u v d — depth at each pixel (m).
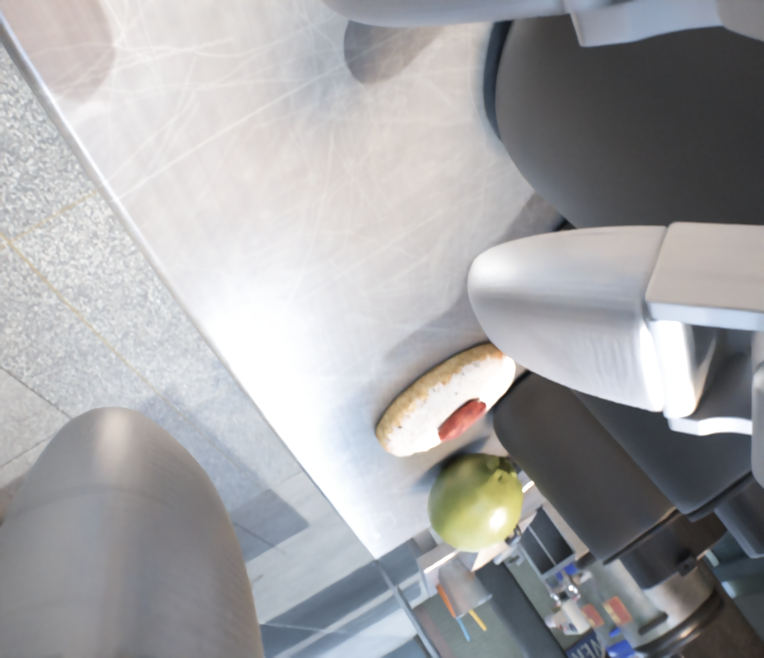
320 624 7.593
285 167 0.133
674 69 0.101
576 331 0.078
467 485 0.386
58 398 1.494
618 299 0.074
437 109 0.144
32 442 1.567
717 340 0.080
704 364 0.078
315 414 0.241
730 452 0.187
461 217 0.188
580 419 0.327
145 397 1.707
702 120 0.099
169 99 0.104
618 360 0.077
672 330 0.070
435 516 0.399
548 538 1.646
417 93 0.137
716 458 0.191
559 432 0.332
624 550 0.312
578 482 0.326
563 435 0.331
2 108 0.873
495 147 0.169
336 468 0.304
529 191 0.197
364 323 0.206
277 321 0.178
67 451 0.051
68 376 1.454
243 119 0.117
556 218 0.223
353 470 0.321
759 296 0.061
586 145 0.121
